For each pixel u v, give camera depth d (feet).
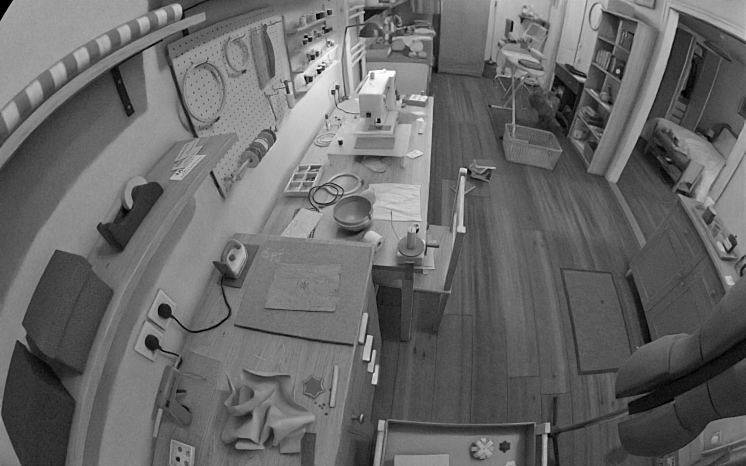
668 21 3.522
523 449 2.158
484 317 5.556
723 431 2.184
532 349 5.088
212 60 1.974
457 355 5.090
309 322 2.307
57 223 0.844
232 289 2.528
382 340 5.289
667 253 4.378
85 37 0.600
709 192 3.874
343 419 1.901
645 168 9.518
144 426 1.475
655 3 3.634
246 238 2.927
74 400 0.581
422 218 3.724
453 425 2.227
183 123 1.931
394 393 4.668
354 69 7.013
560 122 11.257
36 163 0.591
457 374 4.865
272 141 3.096
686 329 3.513
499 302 5.754
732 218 3.096
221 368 2.040
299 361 2.133
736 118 7.284
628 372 1.942
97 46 0.503
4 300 0.392
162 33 0.849
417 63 7.191
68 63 0.387
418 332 5.388
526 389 4.607
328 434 1.787
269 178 3.758
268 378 1.903
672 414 1.252
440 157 8.882
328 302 2.415
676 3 2.792
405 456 2.005
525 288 5.946
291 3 3.045
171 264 2.058
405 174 4.294
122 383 1.354
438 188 7.923
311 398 1.953
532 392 4.561
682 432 1.119
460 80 13.857
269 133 3.044
